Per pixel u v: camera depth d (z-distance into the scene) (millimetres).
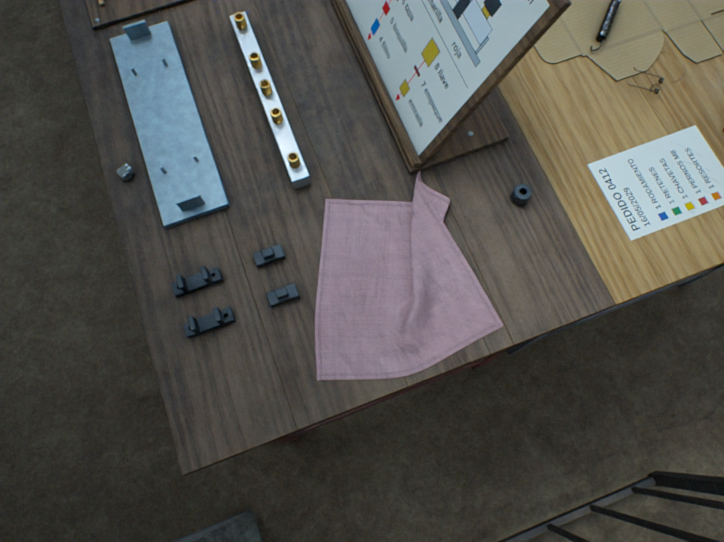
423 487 1476
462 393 1551
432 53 815
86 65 972
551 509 1455
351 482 1481
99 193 1758
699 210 872
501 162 903
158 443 1518
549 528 1355
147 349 1600
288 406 785
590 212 874
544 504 1459
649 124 922
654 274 841
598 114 929
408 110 880
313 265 851
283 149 881
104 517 1461
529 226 867
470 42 752
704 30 977
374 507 1461
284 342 814
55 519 1461
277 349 811
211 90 953
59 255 1694
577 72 956
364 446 1510
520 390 1552
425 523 1448
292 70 964
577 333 1601
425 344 808
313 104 942
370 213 876
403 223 870
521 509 1456
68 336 1615
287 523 1452
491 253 854
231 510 1463
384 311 826
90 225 1724
